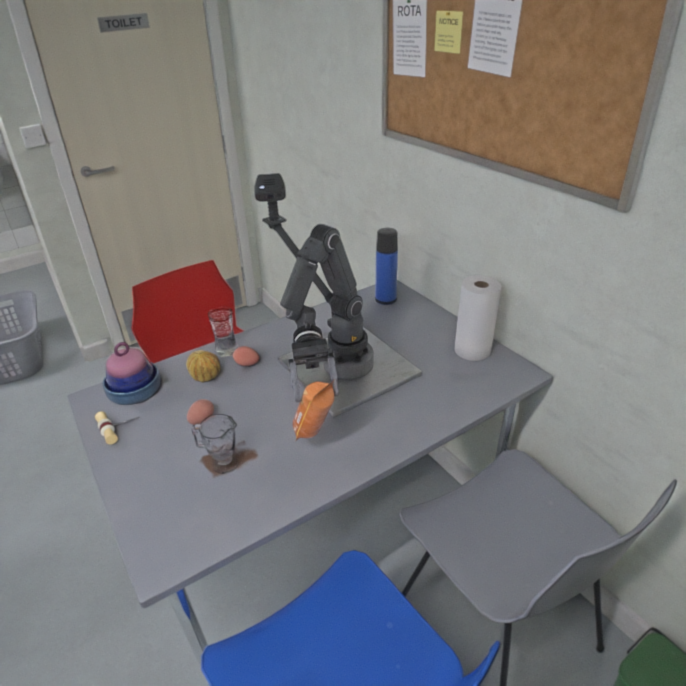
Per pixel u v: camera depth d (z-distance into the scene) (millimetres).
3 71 2057
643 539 1422
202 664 1112
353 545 1885
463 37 1343
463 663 1534
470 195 1545
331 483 1202
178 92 2481
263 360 1600
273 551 1873
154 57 2349
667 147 1031
